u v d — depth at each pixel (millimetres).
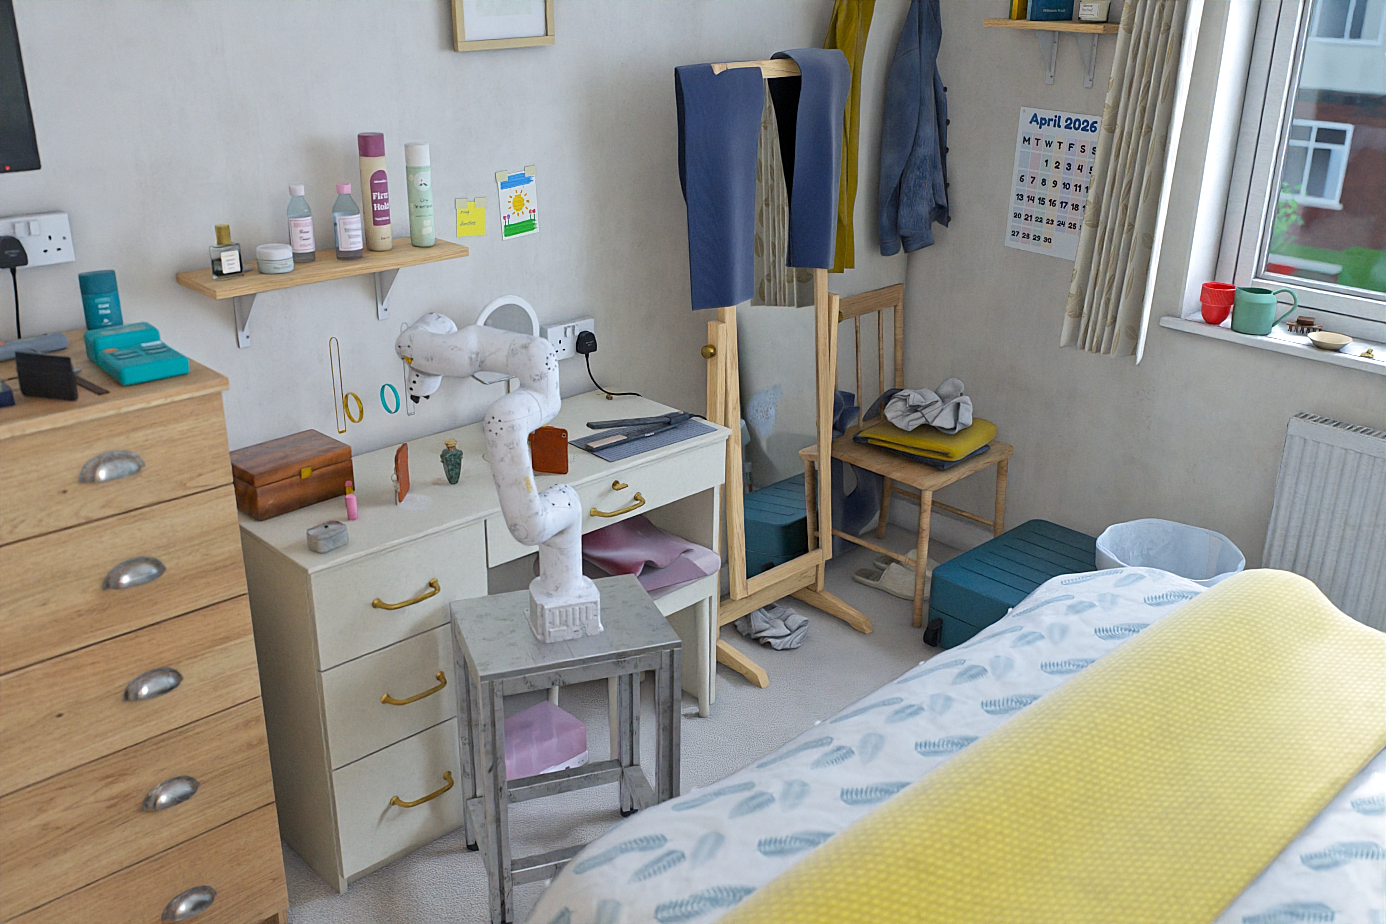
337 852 2619
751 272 3260
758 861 1779
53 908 2191
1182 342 3510
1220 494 3542
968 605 3513
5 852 2104
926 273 4067
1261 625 2299
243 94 2487
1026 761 1883
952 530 4233
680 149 3088
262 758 2399
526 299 3099
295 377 2732
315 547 2408
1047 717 1993
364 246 2729
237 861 2424
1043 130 3648
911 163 3767
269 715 2695
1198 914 1682
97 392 2040
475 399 3077
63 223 2297
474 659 2393
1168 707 2062
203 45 2409
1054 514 3949
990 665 2267
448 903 2646
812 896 1609
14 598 1999
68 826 2168
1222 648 2214
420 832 2740
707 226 3133
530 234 3053
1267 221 3452
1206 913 1685
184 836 2330
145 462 2084
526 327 2991
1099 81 3493
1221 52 3242
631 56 3114
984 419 4048
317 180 2642
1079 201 3623
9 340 2318
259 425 2705
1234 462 3490
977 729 2098
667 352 3479
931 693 2188
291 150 2585
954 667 2277
